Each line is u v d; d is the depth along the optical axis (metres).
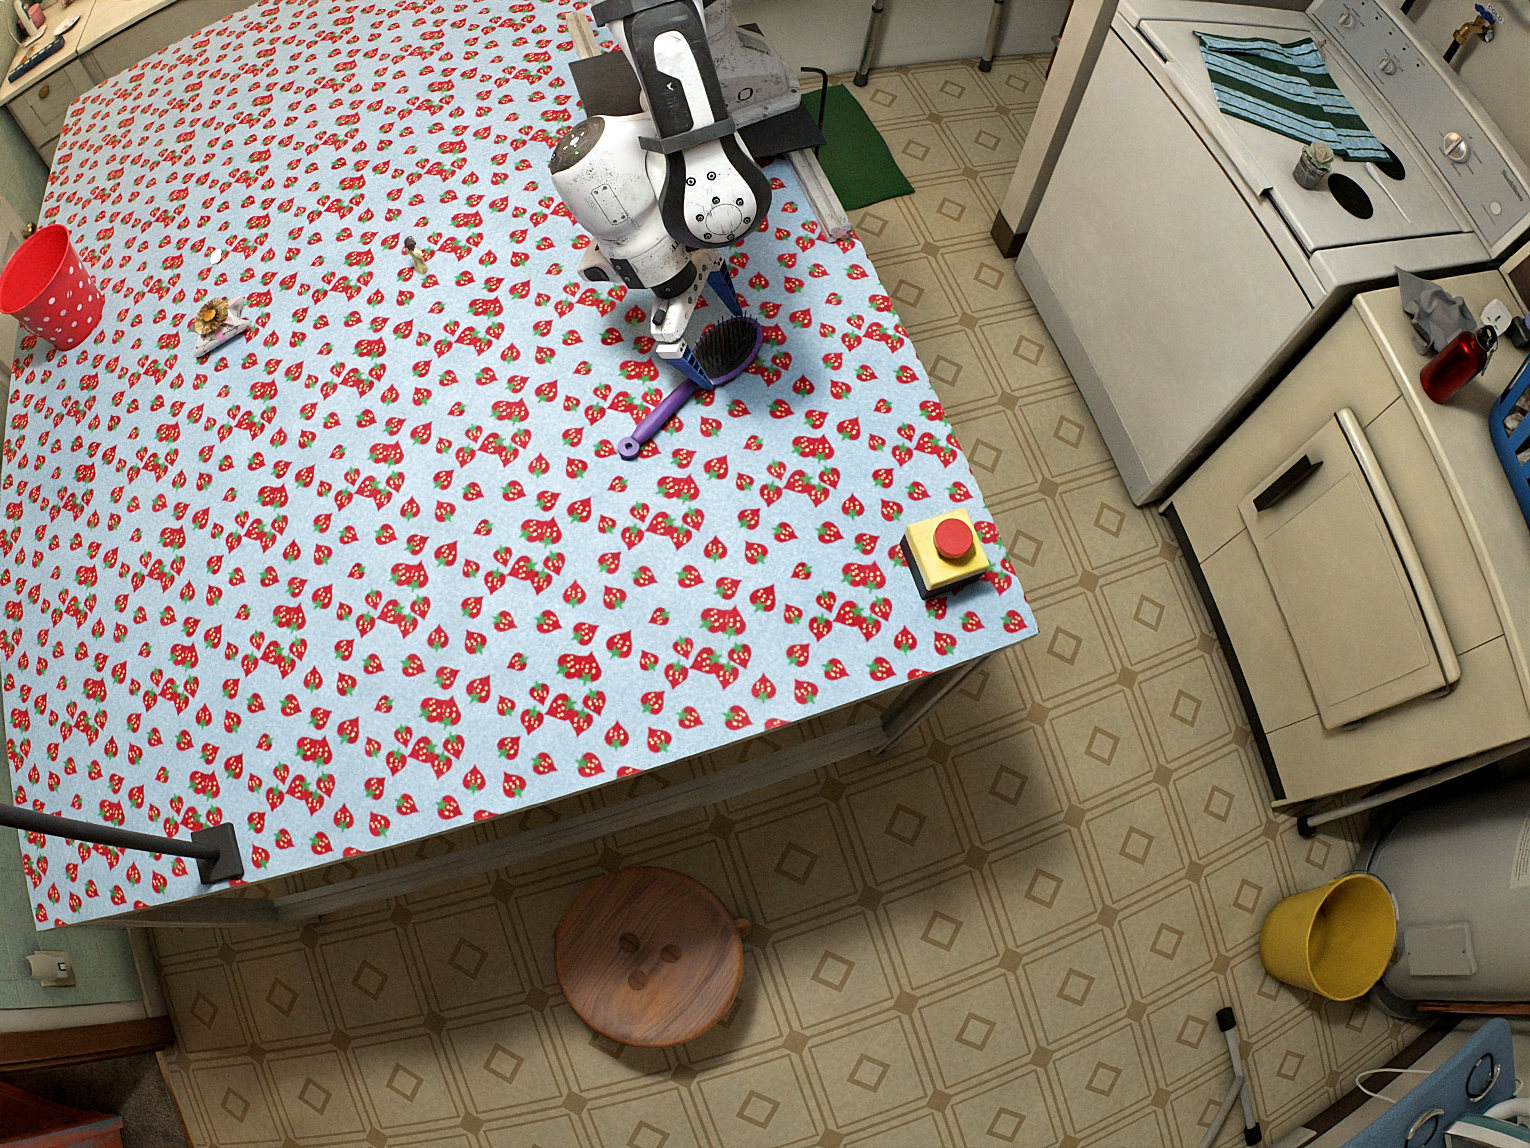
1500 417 1.031
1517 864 1.201
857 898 1.755
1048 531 2.000
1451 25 1.182
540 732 0.944
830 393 1.071
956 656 0.978
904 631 0.985
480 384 1.067
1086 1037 1.661
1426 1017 1.574
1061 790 1.825
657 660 0.970
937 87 2.435
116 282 1.128
